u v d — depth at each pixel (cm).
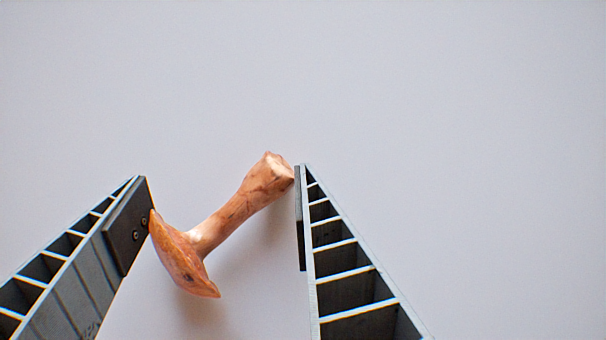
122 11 14.0
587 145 13.0
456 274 13.1
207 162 13.6
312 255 7.6
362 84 13.5
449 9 13.4
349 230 8.3
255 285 13.4
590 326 12.7
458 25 13.4
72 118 13.9
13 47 14.2
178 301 13.5
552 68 13.1
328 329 6.0
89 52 14.0
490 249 13.0
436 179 13.2
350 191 13.3
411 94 13.4
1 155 14.1
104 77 13.9
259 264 13.4
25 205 13.9
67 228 9.1
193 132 13.7
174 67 13.8
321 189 10.2
